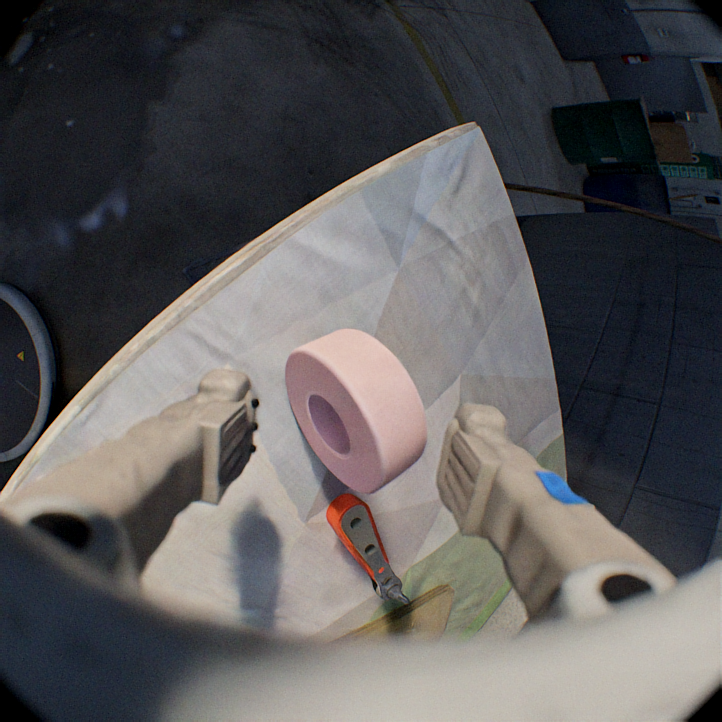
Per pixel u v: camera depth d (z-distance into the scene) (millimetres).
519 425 341
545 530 52
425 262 224
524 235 1423
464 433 105
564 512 55
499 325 288
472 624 399
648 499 443
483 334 275
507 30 1804
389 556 247
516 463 87
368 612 246
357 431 132
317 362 135
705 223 830
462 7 1463
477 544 336
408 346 225
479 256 259
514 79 1860
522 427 347
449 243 236
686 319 649
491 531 74
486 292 270
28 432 538
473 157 242
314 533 200
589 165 2767
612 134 1906
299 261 171
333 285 185
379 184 193
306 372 147
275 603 189
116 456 51
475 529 82
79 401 117
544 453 405
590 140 2097
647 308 759
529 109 1999
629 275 891
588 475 556
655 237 948
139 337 138
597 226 1196
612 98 3962
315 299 180
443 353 247
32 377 541
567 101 2529
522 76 1935
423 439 140
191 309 144
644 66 2924
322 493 200
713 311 600
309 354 138
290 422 181
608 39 1901
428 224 221
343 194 181
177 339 141
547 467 424
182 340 142
